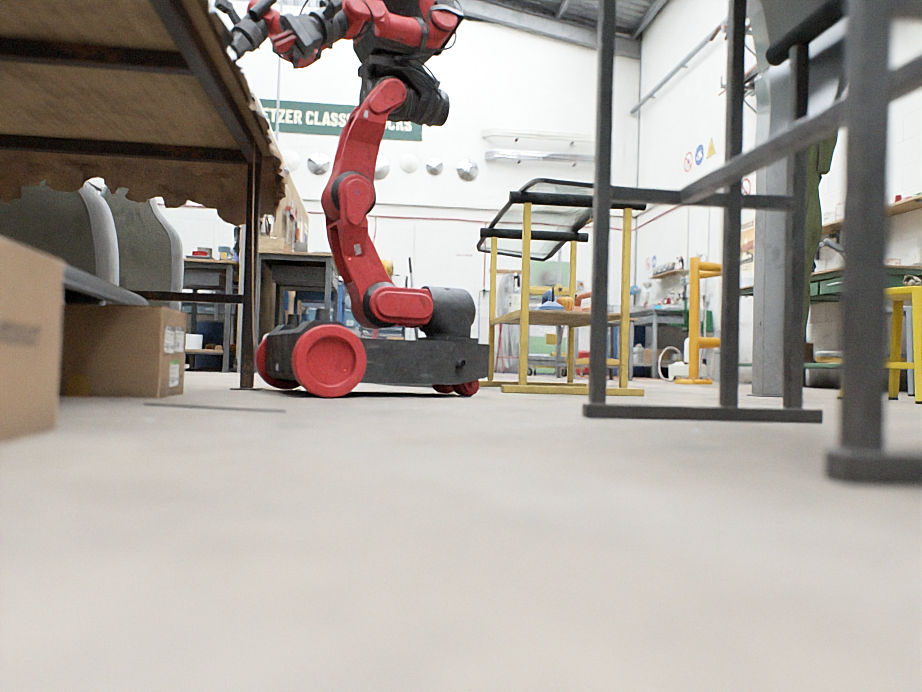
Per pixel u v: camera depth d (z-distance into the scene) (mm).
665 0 11029
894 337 3470
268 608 305
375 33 2142
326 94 11862
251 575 351
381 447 897
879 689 245
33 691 225
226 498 542
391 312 2336
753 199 1606
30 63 1699
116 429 1024
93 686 229
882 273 714
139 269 3712
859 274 712
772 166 3416
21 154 2490
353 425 1198
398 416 1432
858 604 335
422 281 11965
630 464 805
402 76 2511
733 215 1597
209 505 514
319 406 1676
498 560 390
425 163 12018
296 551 397
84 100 2054
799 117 1620
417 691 232
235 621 289
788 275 1623
